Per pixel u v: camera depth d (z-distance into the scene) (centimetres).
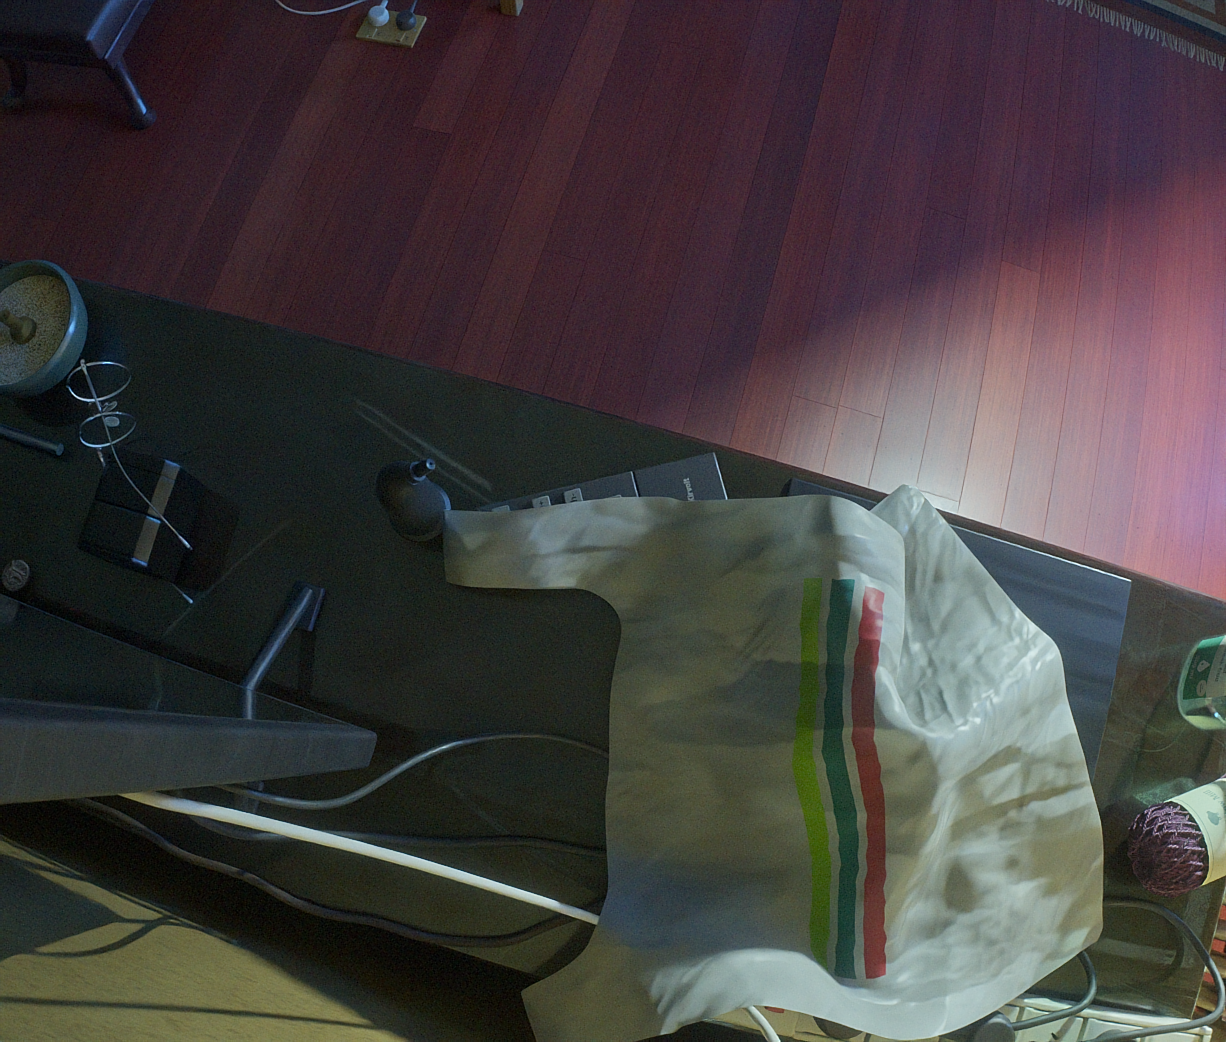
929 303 157.4
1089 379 154.8
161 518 62.8
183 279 158.4
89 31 141.5
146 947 56.2
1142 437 152.7
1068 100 167.0
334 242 159.6
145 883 69.8
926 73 167.6
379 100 165.7
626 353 155.2
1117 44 170.5
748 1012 50.5
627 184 161.8
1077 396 154.2
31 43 144.5
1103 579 63.6
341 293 157.5
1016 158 163.8
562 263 158.6
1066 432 152.8
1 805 73.9
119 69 154.4
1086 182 163.1
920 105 165.9
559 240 159.5
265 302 157.3
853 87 166.6
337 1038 53.1
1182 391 154.6
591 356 155.1
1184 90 168.6
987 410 153.5
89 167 163.7
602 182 161.8
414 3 167.9
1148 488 150.9
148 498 62.2
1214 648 63.3
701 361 155.0
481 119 164.7
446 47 168.2
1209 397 154.4
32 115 166.8
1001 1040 55.9
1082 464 151.7
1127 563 148.2
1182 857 57.9
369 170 162.5
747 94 165.9
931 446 152.2
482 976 76.9
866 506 64.7
